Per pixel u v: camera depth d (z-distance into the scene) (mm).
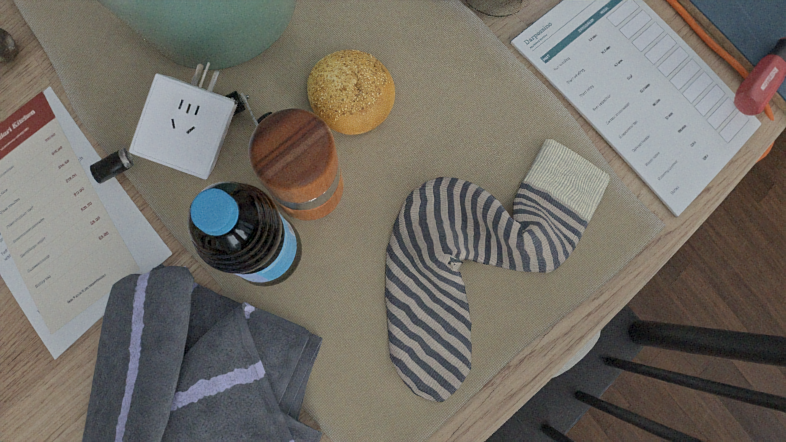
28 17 505
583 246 465
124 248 463
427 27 505
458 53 500
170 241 466
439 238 433
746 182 1264
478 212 446
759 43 497
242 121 486
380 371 443
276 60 499
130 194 475
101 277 458
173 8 362
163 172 475
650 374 629
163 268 422
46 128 486
